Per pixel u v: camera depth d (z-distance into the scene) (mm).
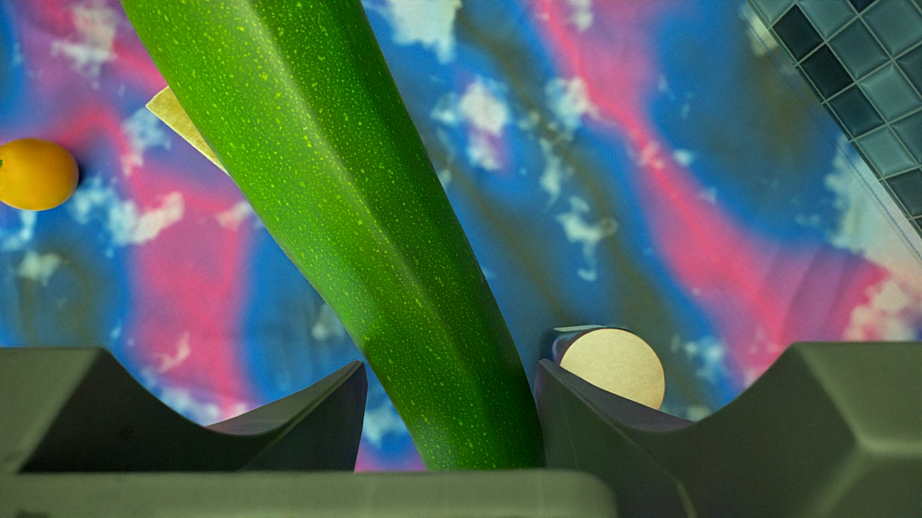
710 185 383
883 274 371
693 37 394
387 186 127
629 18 397
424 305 130
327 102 120
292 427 92
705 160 385
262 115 118
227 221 398
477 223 389
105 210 404
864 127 362
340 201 123
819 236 376
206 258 397
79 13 420
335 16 122
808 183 380
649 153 387
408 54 403
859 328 369
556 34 399
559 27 399
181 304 394
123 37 416
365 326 133
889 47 314
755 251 377
